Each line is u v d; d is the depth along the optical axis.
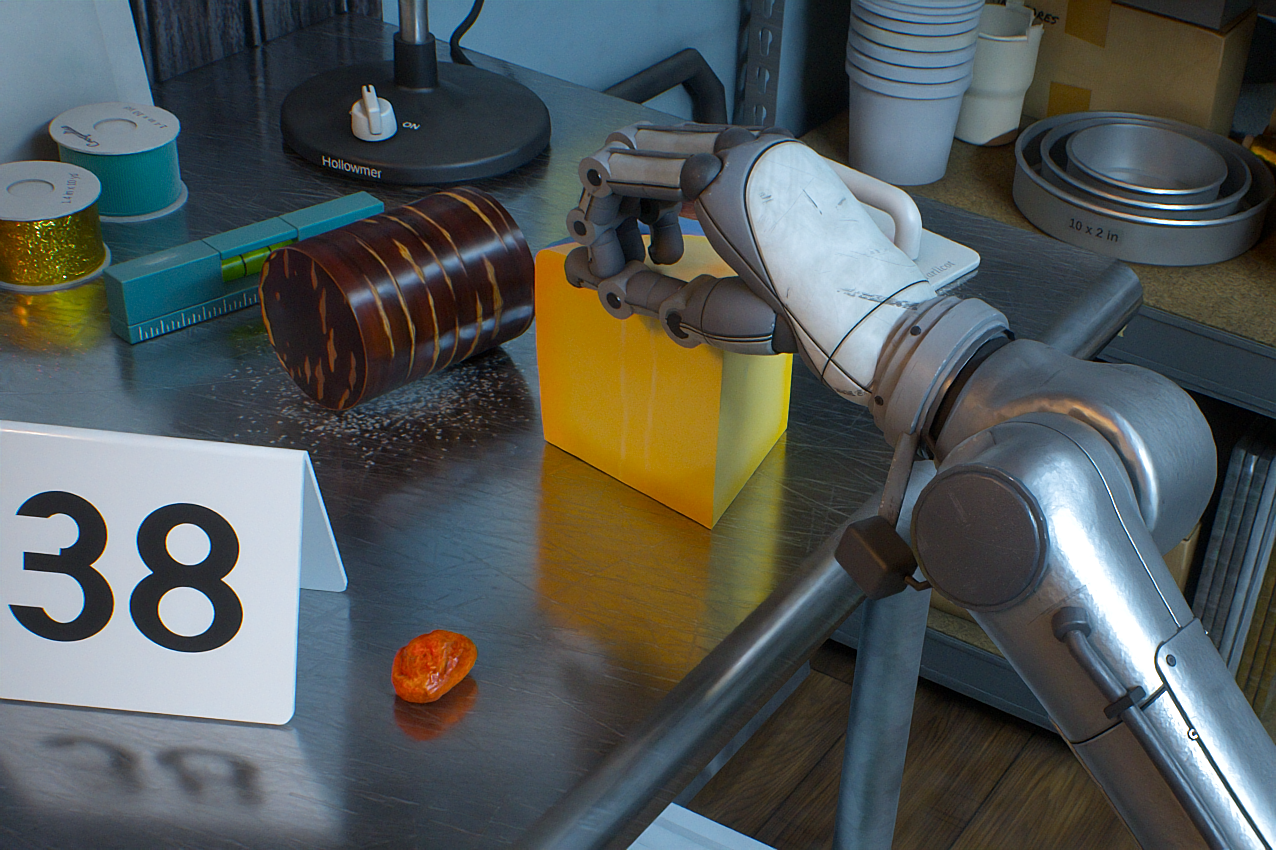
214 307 0.930
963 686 2.088
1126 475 0.647
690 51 1.728
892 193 1.036
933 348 0.692
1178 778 0.605
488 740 0.706
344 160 1.063
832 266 0.705
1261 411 1.745
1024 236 1.106
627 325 0.806
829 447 0.897
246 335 0.923
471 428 0.877
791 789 2.012
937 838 1.975
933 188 1.904
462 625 0.759
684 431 0.813
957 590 0.623
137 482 0.678
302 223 0.950
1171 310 1.743
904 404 0.698
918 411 0.696
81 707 0.697
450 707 0.718
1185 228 1.788
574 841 0.676
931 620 2.082
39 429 0.674
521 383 0.914
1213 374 1.750
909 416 0.698
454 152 1.075
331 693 0.717
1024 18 1.991
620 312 0.769
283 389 0.887
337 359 0.852
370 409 0.881
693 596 0.791
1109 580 0.614
